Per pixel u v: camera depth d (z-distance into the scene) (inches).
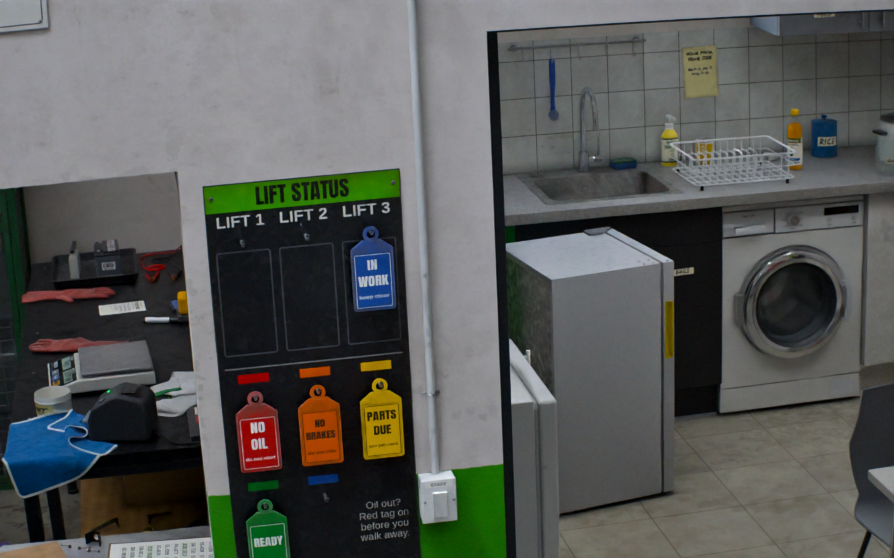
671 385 235.25
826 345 267.07
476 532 128.85
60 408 180.54
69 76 113.78
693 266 257.65
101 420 172.56
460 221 121.91
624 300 229.19
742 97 276.12
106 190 260.78
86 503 228.54
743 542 223.81
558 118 267.66
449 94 119.22
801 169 268.10
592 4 119.37
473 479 127.59
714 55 273.18
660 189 263.06
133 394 173.48
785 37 274.69
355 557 127.38
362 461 125.36
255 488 124.36
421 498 125.60
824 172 265.69
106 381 187.30
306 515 125.70
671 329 232.99
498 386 125.92
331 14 116.10
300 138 118.07
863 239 263.64
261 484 124.36
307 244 120.10
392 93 118.44
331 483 125.38
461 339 124.36
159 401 181.12
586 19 119.59
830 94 278.92
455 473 127.18
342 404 123.85
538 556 189.24
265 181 118.31
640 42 270.32
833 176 262.99
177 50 114.75
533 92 269.27
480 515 128.52
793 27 261.32
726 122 276.77
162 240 264.65
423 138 119.74
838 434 257.43
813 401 271.18
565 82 269.80
